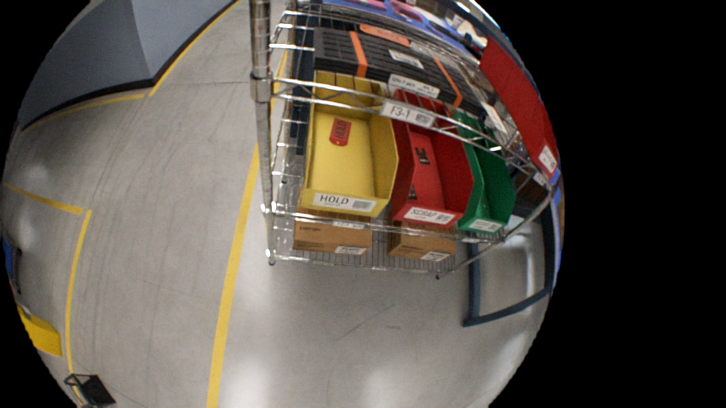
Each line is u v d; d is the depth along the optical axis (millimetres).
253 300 1100
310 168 727
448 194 668
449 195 661
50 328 795
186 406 834
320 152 754
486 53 376
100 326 965
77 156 1474
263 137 421
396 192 652
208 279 1134
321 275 1156
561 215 293
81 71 1437
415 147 786
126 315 1018
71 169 1418
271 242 892
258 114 375
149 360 927
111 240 1191
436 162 761
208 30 2312
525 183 1130
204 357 968
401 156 632
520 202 1384
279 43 2084
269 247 942
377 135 706
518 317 940
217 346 995
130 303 1050
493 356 854
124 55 1423
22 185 1369
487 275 1126
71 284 1042
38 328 594
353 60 306
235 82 1766
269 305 1092
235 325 1045
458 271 1151
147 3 1113
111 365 870
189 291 1103
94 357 866
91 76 1546
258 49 267
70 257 1119
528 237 1232
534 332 756
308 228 955
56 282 1026
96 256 1142
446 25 873
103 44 1234
